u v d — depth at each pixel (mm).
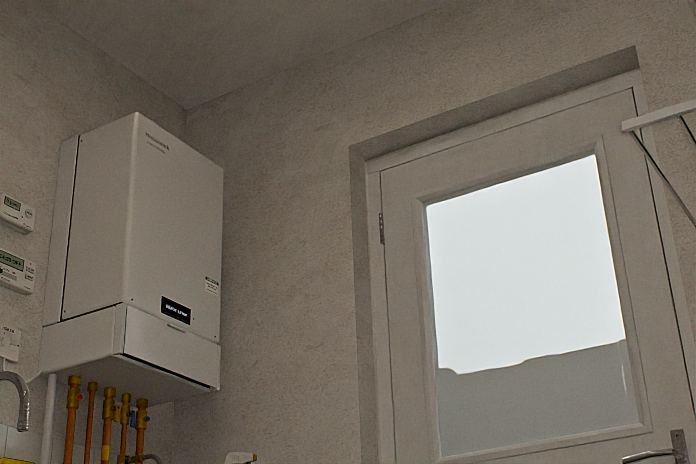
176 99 3482
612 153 2693
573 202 2712
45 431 2543
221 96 3469
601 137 2722
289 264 3024
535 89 2833
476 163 2918
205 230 2930
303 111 3230
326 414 2755
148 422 2947
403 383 2779
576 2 2813
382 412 2779
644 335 2463
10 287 2606
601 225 2643
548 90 2840
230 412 2937
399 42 3116
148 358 2567
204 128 3455
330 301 2890
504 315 2699
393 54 3111
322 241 2988
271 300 3010
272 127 3279
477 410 2639
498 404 2613
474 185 2899
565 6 2828
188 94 3457
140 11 3051
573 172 2746
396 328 2857
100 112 3128
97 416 2775
